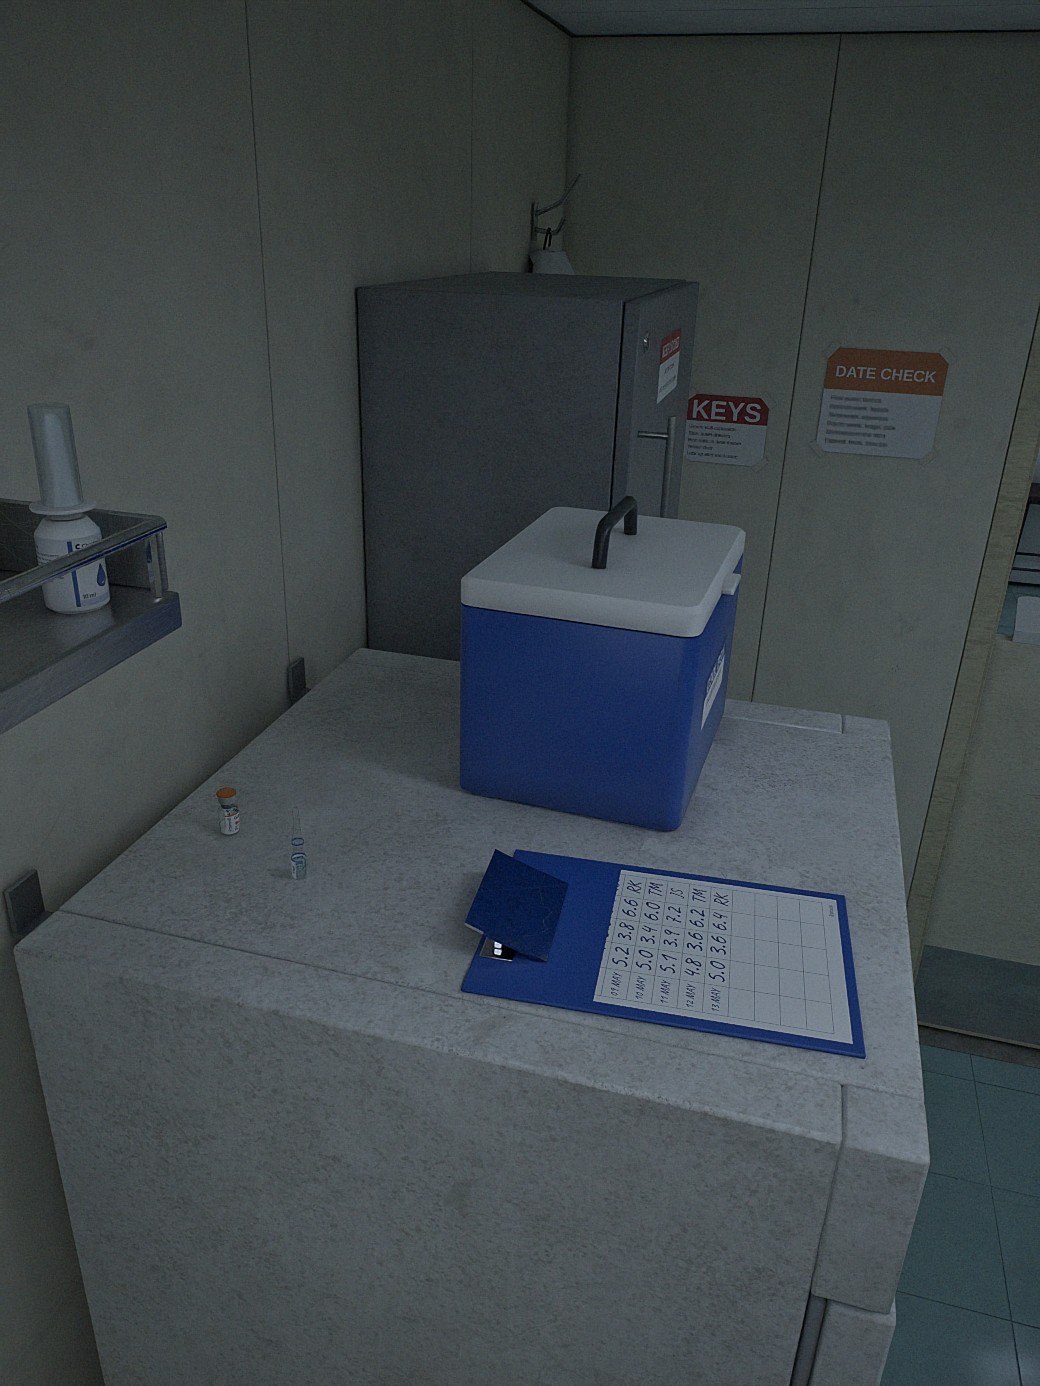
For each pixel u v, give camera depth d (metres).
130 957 0.676
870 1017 0.644
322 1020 0.630
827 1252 0.590
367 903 0.736
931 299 1.852
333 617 1.216
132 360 0.797
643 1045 0.617
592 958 0.684
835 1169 0.568
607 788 0.832
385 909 0.731
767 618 2.162
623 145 1.892
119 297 0.772
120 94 0.743
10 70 0.644
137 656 0.856
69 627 0.495
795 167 1.830
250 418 0.975
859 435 1.972
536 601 0.789
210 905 0.729
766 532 2.093
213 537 0.942
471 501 1.207
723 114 1.829
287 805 0.855
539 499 1.184
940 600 2.051
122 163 0.755
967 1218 2.029
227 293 0.909
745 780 0.916
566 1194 0.629
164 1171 0.730
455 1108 0.627
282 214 0.980
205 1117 0.695
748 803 0.879
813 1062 0.608
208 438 0.912
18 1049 0.781
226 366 0.924
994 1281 1.908
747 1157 0.579
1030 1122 2.252
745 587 2.149
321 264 1.068
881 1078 0.598
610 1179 0.614
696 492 2.100
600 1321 0.666
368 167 1.141
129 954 0.679
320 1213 0.701
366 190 1.144
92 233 0.735
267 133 0.936
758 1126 0.568
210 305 0.887
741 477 2.064
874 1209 0.568
